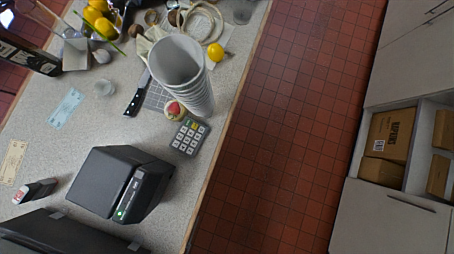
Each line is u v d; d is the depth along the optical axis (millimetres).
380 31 1556
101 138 508
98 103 523
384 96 1186
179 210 481
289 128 1424
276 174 1369
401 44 1199
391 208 898
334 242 1169
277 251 1289
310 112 1445
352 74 1497
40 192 449
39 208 465
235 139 1406
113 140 508
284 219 1321
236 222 1315
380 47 1390
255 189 1351
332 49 1529
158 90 529
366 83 1486
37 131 509
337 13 1581
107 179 351
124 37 555
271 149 1397
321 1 1598
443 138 880
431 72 939
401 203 861
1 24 1534
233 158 1384
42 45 1509
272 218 1322
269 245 1294
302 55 1518
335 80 1488
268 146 1401
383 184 1093
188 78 297
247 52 552
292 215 1326
